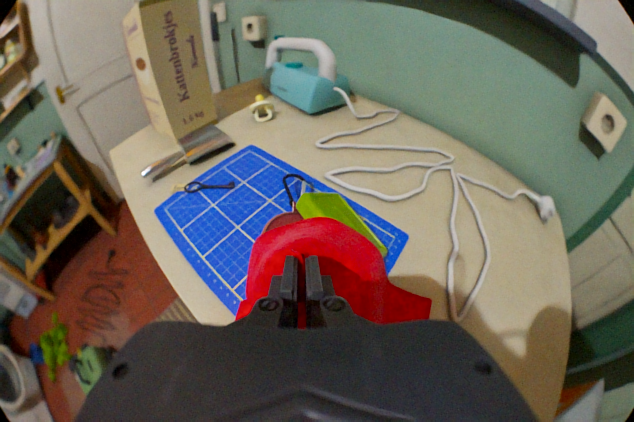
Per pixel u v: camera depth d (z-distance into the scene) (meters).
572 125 0.181
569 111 0.173
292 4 0.387
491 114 0.309
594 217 0.204
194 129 0.329
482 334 0.154
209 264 0.188
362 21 0.342
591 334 0.316
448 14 0.230
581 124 0.162
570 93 0.152
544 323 0.148
